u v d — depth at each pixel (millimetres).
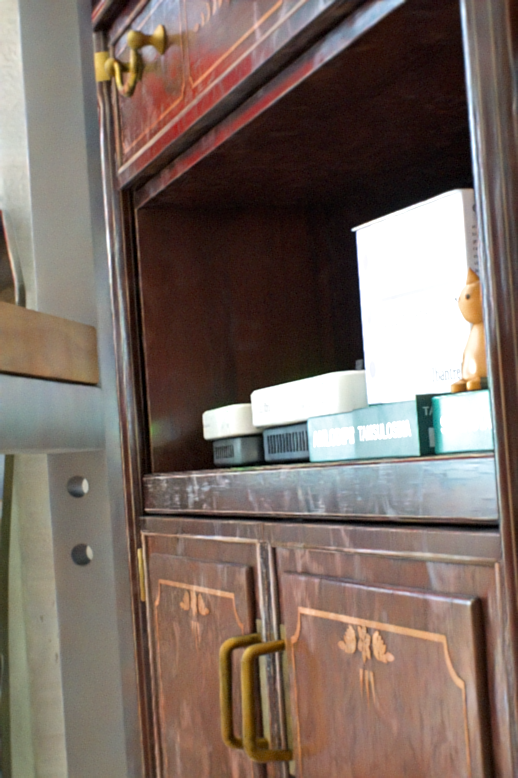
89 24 677
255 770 981
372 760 786
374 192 1266
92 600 653
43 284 660
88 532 654
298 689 891
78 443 615
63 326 607
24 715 1503
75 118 660
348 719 816
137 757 665
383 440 774
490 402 623
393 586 753
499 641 652
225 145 1040
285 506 917
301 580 876
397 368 829
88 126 664
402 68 867
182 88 1071
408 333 814
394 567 757
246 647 985
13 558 1515
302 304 1300
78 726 653
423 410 730
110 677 651
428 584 719
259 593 968
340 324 1306
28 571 1476
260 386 1288
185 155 1117
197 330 1278
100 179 676
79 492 670
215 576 1044
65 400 602
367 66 857
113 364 674
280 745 936
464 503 682
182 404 1272
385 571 768
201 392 1276
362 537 788
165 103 1118
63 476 656
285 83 904
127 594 669
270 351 1291
